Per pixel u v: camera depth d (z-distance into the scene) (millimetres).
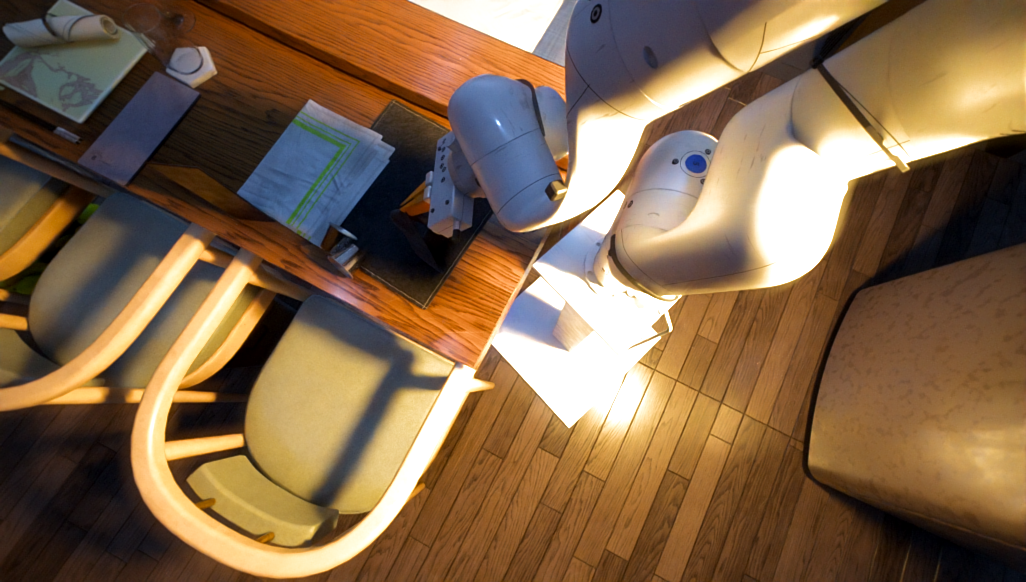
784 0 150
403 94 751
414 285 688
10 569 1293
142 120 758
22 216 1090
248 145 754
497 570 1278
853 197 1548
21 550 1304
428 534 1301
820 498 1319
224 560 681
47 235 1147
